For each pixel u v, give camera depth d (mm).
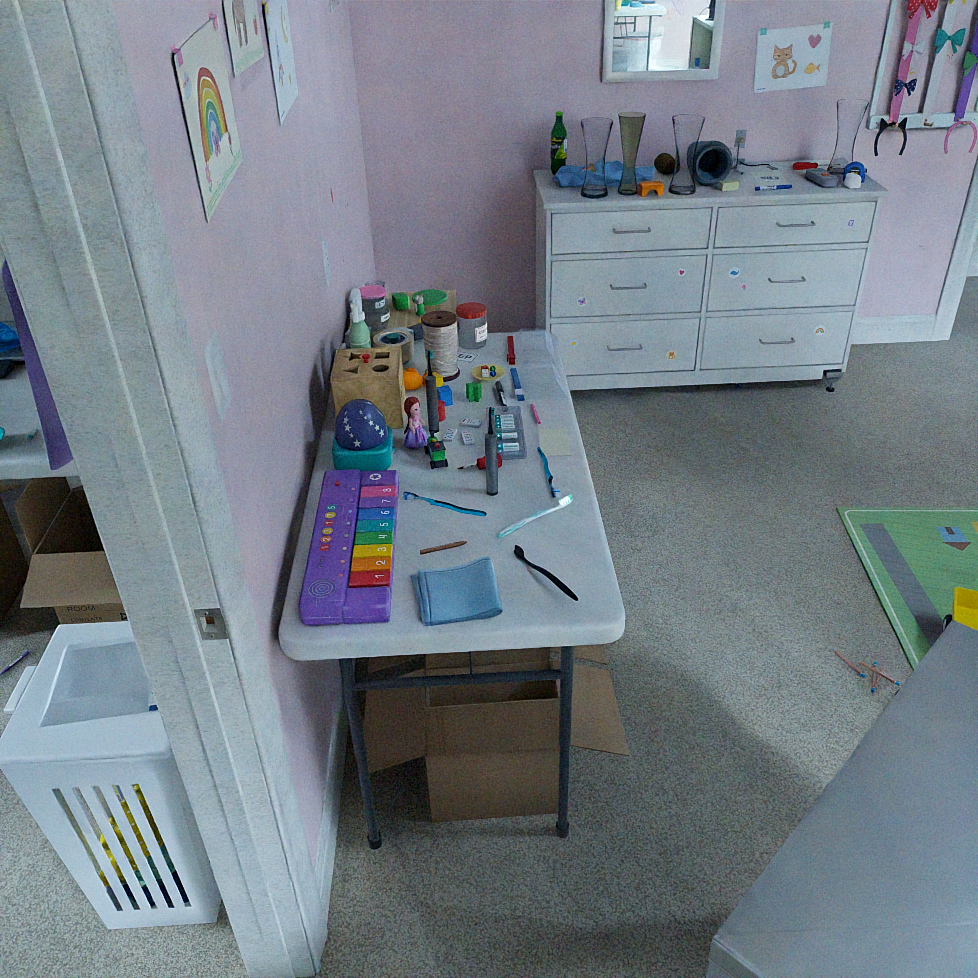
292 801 1574
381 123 3443
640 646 2503
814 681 2382
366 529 1673
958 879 1065
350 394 2001
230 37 1443
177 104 1157
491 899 1892
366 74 3345
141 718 1571
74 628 1765
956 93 3501
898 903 1041
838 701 2323
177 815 1633
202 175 1246
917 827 1123
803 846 1105
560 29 3297
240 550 1363
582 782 2132
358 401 1876
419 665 2460
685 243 3311
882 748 1225
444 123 3456
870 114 3509
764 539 2892
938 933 1011
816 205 3259
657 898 1887
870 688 2358
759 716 2287
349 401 1889
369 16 3239
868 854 1094
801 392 3701
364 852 1990
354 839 2018
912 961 986
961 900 1043
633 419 3546
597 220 3245
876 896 1049
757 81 3432
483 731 1883
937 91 3492
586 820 2046
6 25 820
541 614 1529
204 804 1460
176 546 1170
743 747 2207
